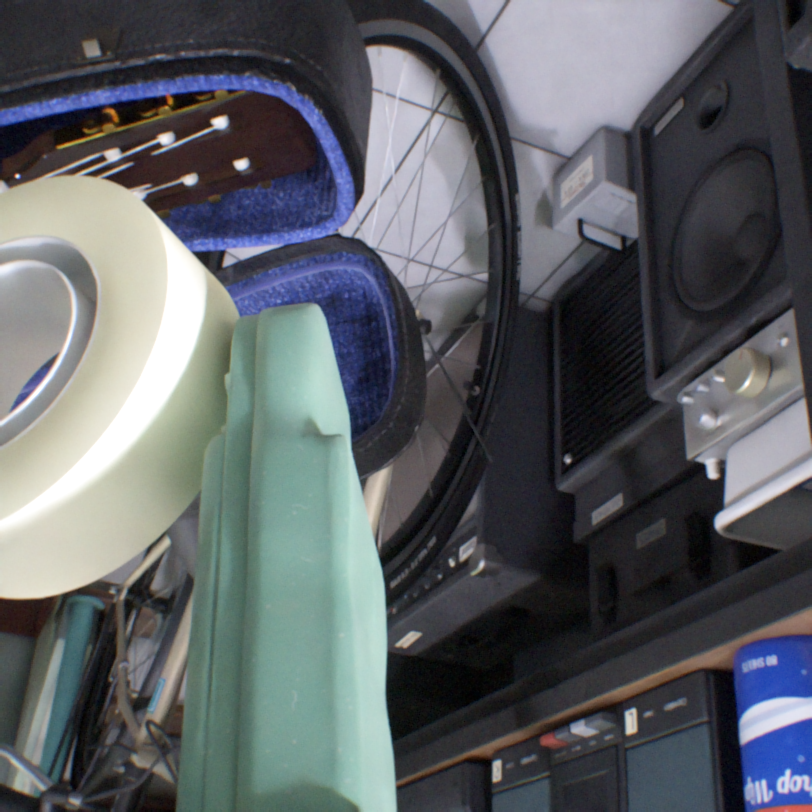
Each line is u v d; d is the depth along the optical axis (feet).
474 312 5.940
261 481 0.407
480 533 5.213
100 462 0.440
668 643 3.267
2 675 10.077
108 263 0.482
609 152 4.721
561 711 3.722
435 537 4.794
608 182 4.640
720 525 3.566
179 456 0.469
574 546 5.382
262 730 0.342
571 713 3.720
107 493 0.451
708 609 3.228
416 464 6.303
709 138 4.207
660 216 4.404
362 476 2.426
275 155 2.375
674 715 3.257
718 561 4.180
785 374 3.432
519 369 5.714
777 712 2.858
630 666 3.416
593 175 4.720
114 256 0.482
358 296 2.596
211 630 0.372
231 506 0.405
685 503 4.458
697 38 4.373
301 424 0.428
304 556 0.385
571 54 4.471
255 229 2.512
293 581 0.378
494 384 5.092
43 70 2.174
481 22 4.351
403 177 5.151
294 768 0.333
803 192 3.288
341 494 0.401
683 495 4.483
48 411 0.453
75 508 0.446
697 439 3.777
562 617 5.674
